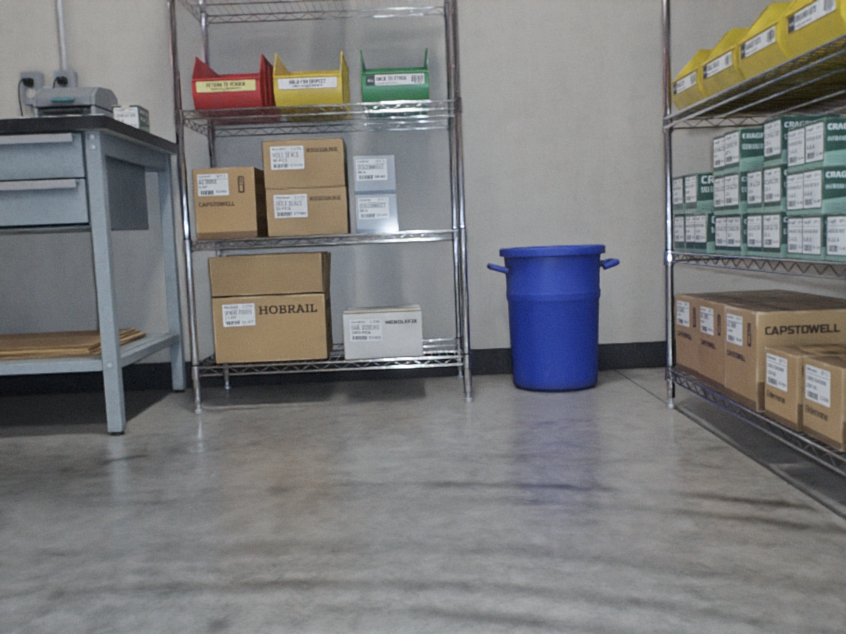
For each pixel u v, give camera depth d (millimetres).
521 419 2386
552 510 1600
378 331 2658
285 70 2841
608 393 2710
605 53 3056
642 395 2655
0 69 3031
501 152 3085
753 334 1825
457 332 3079
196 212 2607
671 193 2394
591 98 3071
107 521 1643
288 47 3038
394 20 3034
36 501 1794
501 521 1551
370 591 1268
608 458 1945
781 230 1696
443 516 1592
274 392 2976
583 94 3069
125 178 2656
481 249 3118
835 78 1813
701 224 2127
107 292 2346
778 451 1945
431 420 2421
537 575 1301
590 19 3044
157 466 2039
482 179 3094
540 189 3100
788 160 1650
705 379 2164
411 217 3103
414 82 2584
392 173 2617
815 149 1527
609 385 2847
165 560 1427
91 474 1992
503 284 3132
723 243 2015
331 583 1303
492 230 3112
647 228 3120
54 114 2692
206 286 3117
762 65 1768
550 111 3073
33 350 2469
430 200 3098
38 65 3031
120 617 1214
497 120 3074
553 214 3110
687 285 3143
